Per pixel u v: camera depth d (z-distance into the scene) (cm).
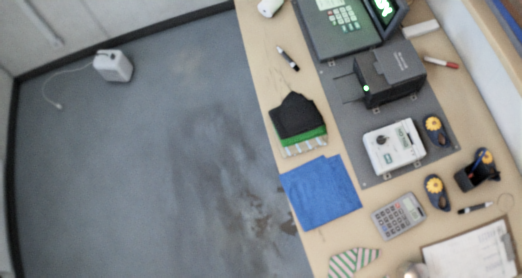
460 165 102.7
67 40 192.9
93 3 180.3
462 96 116.0
